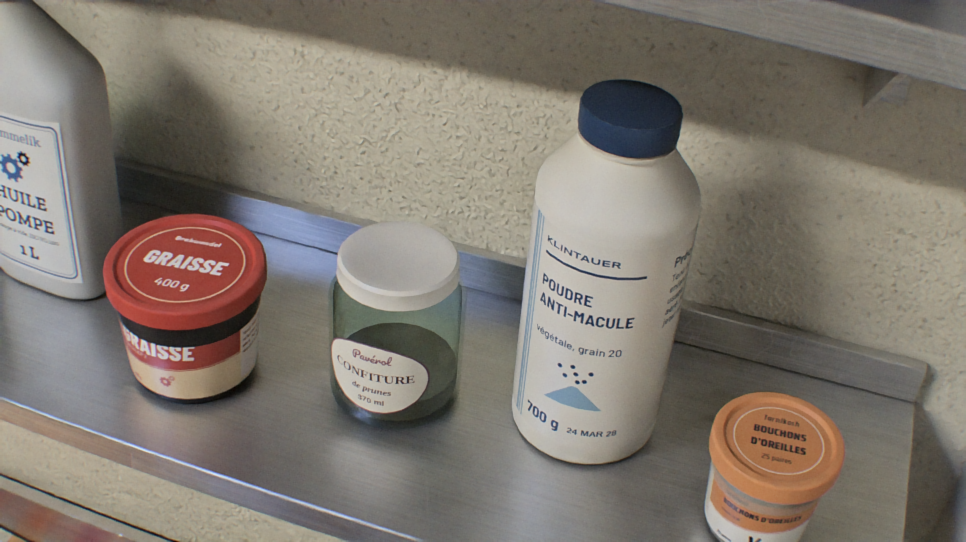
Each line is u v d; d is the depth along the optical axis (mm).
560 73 763
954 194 720
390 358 715
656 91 651
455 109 803
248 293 723
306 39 808
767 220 776
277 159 874
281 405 764
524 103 784
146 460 728
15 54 725
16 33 724
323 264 881
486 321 843
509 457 743
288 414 758
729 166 762
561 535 696
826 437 676
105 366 779
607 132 623
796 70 710
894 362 791
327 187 875
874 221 750
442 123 813
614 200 634
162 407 754
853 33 440
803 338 805
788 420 685
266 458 727
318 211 880
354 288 703
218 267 740
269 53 824
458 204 847
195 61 847
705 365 822
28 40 726
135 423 741
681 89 743
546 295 680
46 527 1211
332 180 869
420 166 838
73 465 1183
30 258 815
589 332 676
